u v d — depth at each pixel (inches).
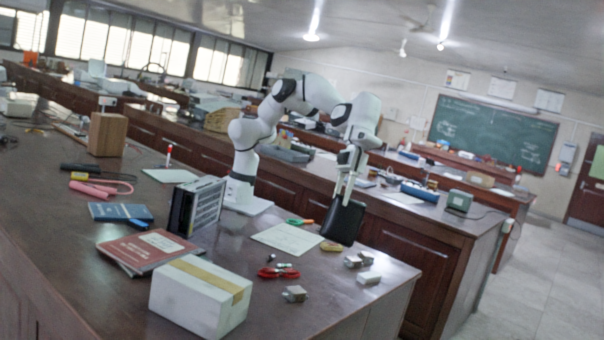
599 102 345.15
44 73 241.30
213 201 65.08
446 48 344.80
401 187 132.94
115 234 54.86
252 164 78.64
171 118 172.70
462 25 249.57
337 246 68.57
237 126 74.83
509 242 190.96
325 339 46.71
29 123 104.91
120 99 211.19
